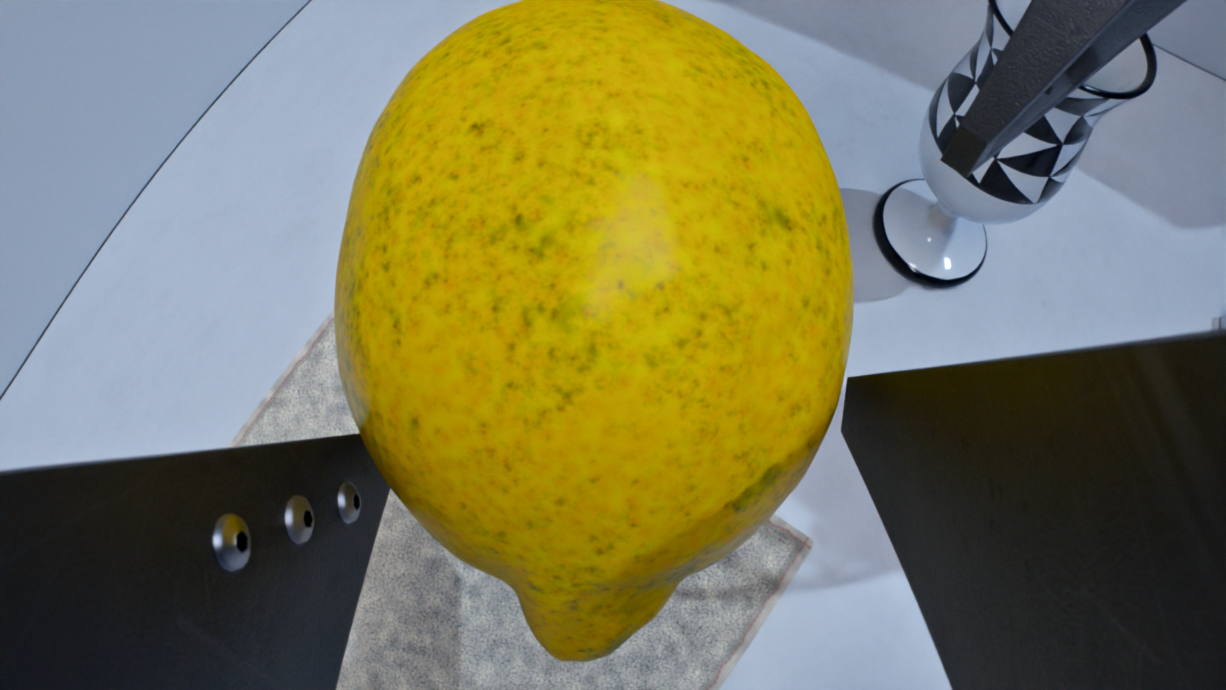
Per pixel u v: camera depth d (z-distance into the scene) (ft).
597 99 0.218
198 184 1.410
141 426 1.197
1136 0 0.295
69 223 1.245
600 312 0.204
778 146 0.242
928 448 0.228
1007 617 0.172
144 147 1.363
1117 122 1.429
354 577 0.278
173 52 1.306
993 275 1.271
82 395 1.225
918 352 1.216
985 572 0.187
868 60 1.483
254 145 1.442
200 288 1.307
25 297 1.203
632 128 0.215
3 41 0.949
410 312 0.219
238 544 0.187
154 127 1.364
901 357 1.213
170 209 1.389
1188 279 1.262
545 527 0.227
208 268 1.324
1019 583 0.165
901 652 1.025
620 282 0.205
